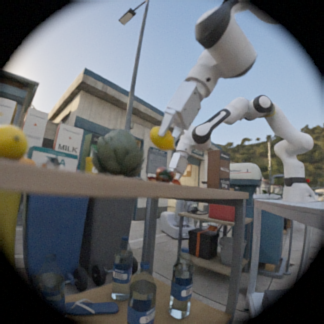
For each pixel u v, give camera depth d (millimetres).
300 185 794
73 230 1148
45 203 1018
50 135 3765
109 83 3122
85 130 2936
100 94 3139
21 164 143
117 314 589
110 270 1261
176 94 407
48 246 1011
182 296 606
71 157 479
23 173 143
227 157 774
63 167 458
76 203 1175
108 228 1365
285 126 849
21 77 2750
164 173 573
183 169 908
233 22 309
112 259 1379
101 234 1315
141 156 373
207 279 1388
